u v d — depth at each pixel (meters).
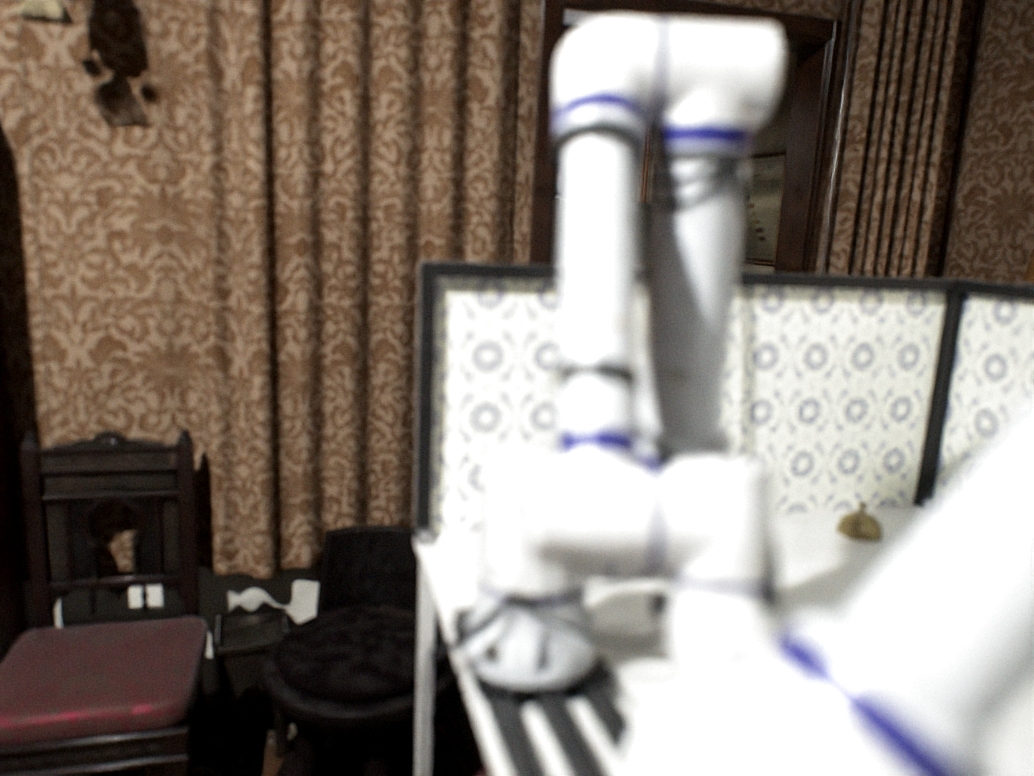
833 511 1.939
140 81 1.906
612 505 0.770
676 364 1.030
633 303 0.871
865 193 2.472
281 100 2.009
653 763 0.568
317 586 2.351
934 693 0.503
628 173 0.918
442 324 1.594
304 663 1.882
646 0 2.255
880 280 1.813
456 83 2.100
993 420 1.814
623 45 0.945
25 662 1.836
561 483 0.782
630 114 0.926
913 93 2.473
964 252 2.658
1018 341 1.749
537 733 1.037
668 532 0.768
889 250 2.576
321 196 2.100
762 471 0.781
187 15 1.908
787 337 1.813
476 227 2.225
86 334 1.991
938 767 0.485
